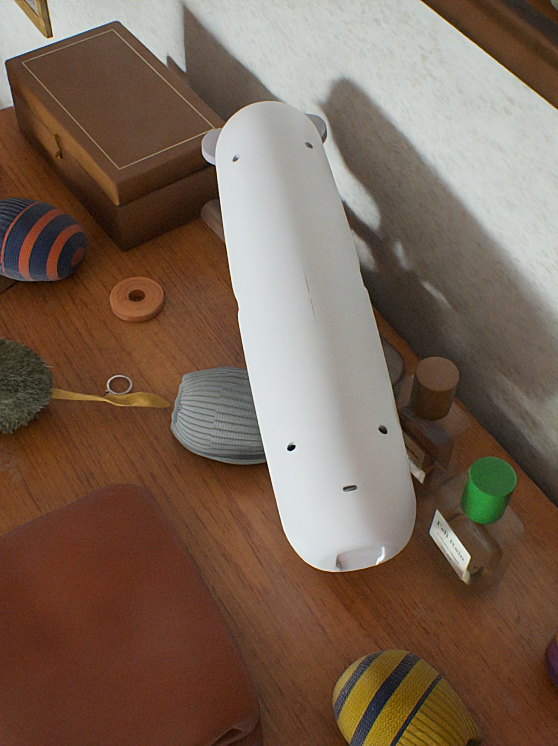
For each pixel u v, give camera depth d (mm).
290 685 638
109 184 811
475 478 604
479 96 639
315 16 767
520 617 670
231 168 725
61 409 764
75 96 871
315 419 614
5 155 941
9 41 1569
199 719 584
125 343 806
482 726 625
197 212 889
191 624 628
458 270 745
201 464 737
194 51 986
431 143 706
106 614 632
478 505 609
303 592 677
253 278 675
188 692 596
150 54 911
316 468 603
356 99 767
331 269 666
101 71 894
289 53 826
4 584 638
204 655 612
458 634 662
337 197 719
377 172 786
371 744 577
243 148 722
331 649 653
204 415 702
